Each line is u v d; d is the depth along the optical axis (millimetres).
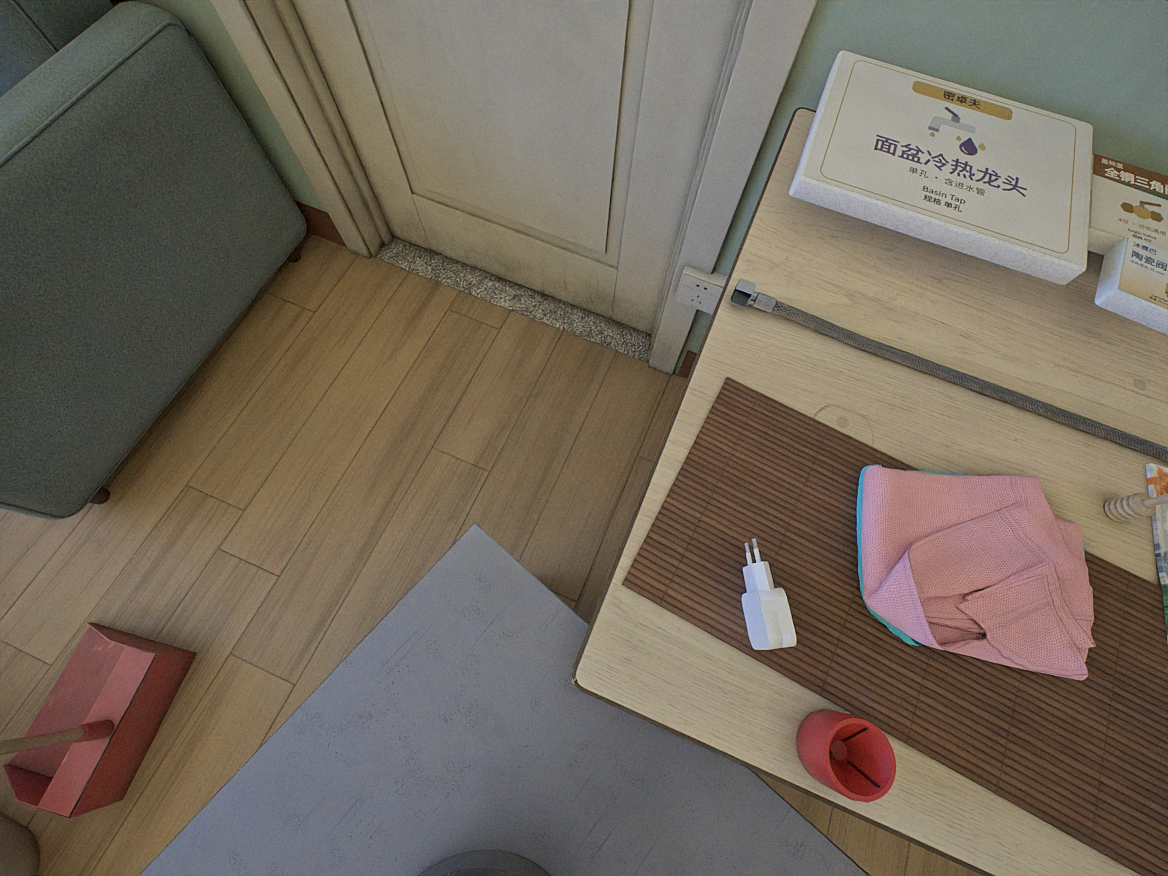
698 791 506
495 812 492
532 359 1331
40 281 847
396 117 1065
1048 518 437
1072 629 400
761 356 504
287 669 1048
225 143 1050
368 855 475
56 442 964
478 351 1332
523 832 487
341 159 1175
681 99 797
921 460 473
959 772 381
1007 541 422
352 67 989
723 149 744
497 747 511
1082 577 423
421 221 1329
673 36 725
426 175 1174
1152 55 502
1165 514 461
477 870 439
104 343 978
